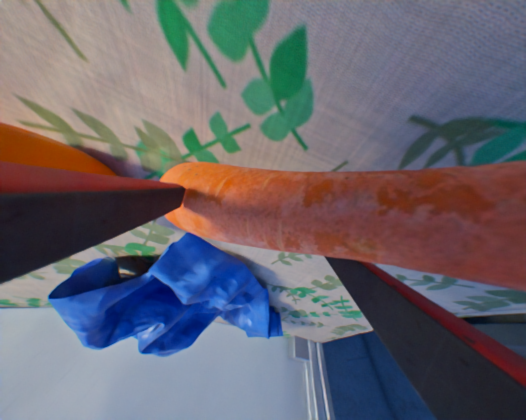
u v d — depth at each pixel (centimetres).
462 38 7.0
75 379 29.1
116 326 16.9
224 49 7.4
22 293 28.6
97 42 8.0
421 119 8.4
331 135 9.0
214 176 6.8
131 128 10.1
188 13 7.0
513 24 6.9
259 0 6.6
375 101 8.0
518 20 6.8
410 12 6.6
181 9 7.0
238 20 6.9
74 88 9.3
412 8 6.6
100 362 30.3
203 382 31.8
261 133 9.3
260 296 24.2
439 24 6.8
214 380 32.4
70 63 8.7
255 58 7.4
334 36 6.9
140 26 7.5
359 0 6.5
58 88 9.4
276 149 9.8
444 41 7.0
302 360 36.7
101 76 8.7
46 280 25.6
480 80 7.6
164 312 18.2
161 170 11.7
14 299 30.2
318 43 7.0
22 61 9.0
